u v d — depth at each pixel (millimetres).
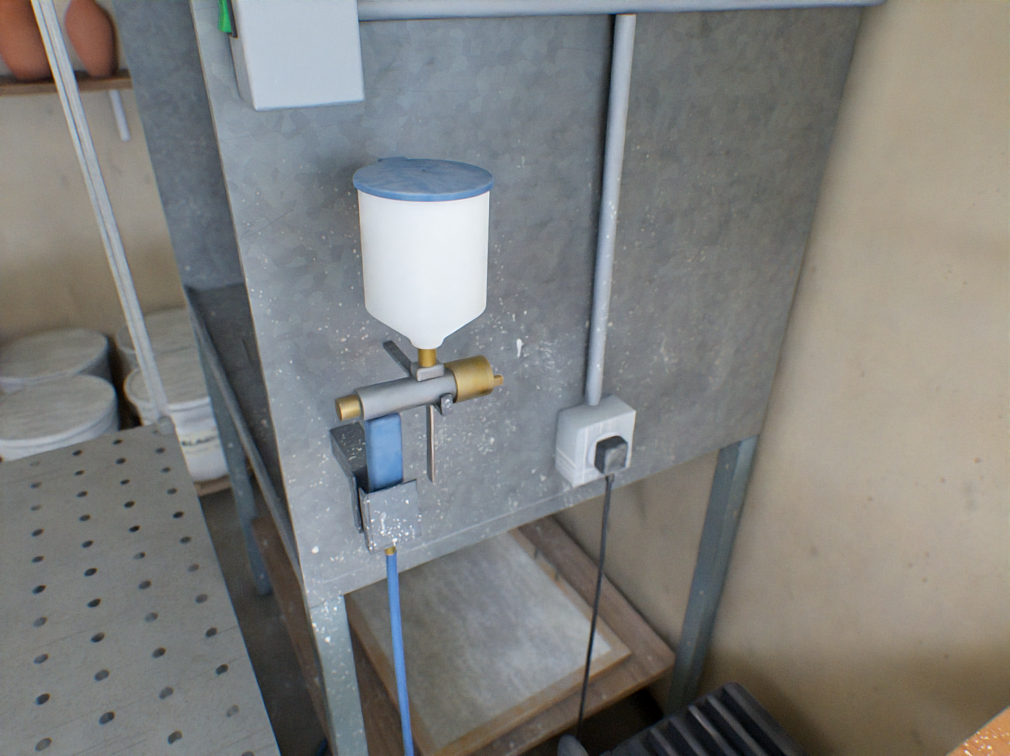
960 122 738
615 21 626
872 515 957
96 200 849
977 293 766
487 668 1350
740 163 794
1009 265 731
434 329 501
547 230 704
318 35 475
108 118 2118
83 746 610
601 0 597
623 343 834
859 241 873
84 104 2073
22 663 681
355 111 558
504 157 643
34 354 2157
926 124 769
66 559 798
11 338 2260
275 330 609
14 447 1793
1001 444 783
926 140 773
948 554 872
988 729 642
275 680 1635
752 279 898
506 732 1257
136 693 655
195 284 1429
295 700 1592
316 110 543
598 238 729
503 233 680
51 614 732
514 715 1264
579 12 595
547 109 642
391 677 1328
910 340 847
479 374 577
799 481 1057
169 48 1225
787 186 850
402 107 575
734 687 1070
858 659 1041
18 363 2109
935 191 778
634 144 708
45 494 894
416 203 452
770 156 812
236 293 1428
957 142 746
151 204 2283
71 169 2131
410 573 1556
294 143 547
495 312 719
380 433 558
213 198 1372
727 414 1008
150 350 963
